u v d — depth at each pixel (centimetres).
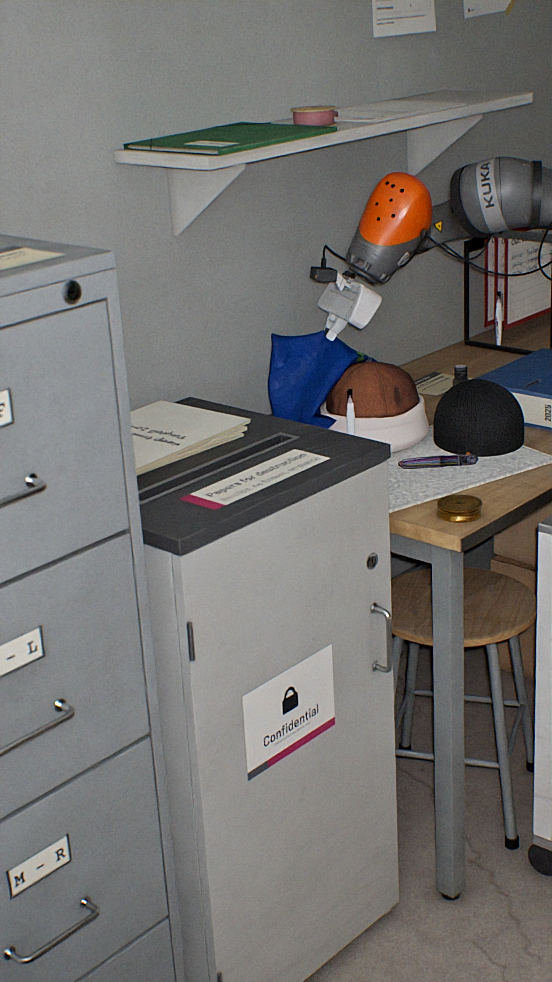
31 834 179.1
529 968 240.4
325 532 213.8
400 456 263.0
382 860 246.9
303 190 286.3
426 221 263.7
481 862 268.6
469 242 325.6
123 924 196.5
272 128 255.7
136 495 180.3
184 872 214.3
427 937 249.2
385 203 261.3
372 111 277.8
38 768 177.5
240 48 264.3
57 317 164.1
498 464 256.2
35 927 183.3
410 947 247.0
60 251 169.7
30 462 165.7
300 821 225.4
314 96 282.7
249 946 222.2
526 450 262.4
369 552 223.8
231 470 213.4
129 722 188.4
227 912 215.8
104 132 244.1
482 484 248.4
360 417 262.4
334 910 238.6
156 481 210.7
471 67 320.5
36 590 170.8
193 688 198.4
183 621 194.6
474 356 325.1
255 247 279.2
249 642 205.7
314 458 216.3
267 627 208.1
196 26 254.9
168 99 253.5
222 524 194.9
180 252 264.0
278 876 224.0
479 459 259.2
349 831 236.9
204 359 275.1
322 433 227.4
